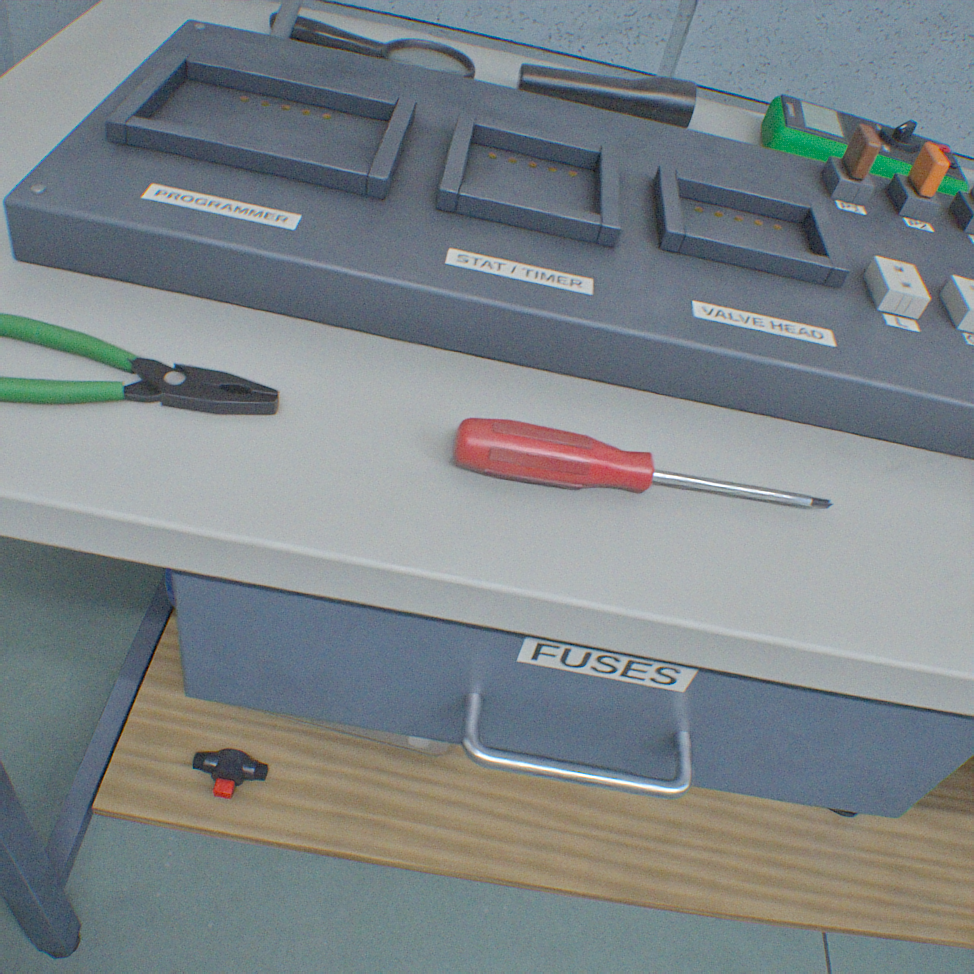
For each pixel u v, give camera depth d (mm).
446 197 522
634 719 485
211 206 483
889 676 408
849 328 523
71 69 658
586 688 467
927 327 543
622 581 404
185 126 513
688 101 759
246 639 463
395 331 492
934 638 416
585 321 477
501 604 396
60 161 489
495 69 807
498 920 1152
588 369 498
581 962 1133
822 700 455
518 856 1055
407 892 1156
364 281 471
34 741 1197
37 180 471
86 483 385
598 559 411
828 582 429
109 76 660
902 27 801
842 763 499
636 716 482
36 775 1166
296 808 1045
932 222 659
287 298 483
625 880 1059
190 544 385
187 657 481
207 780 1048
